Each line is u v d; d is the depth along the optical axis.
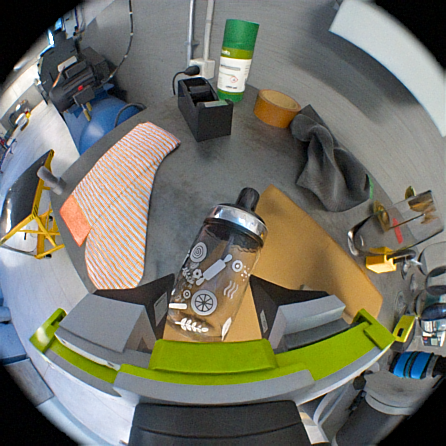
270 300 0.076
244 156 0.234
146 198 0.187
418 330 0.142
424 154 0.129
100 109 0.492
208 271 0.111
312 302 0.066
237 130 0.255
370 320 0.051
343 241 0.210
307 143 0.275
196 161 0.220
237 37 0.138
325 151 0.218
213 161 0.223
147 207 0.183
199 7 0.134
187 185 0.205
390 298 0.187
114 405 0.427
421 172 0.160
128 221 0.172
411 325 0.119
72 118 0.536
